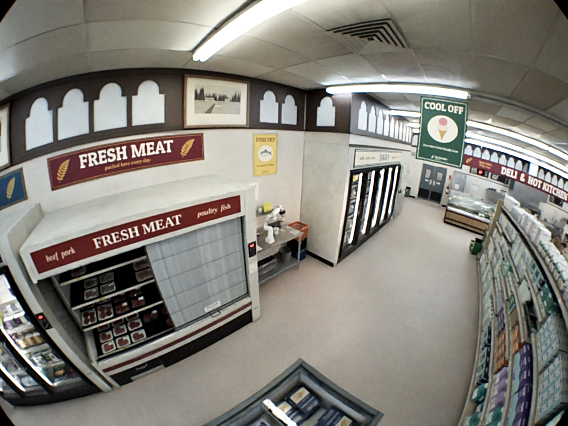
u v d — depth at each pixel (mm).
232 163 3176
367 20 1020
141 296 2021
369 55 1680
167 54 1561
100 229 1226
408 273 4111
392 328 2757
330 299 3497
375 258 4750
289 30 1342
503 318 1605
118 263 1735
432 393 1541
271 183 3899
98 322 1524
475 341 2058
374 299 3438
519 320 1119
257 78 2922
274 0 801
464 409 1046
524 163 5059
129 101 1792
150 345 1749
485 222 5558
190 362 2150
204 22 1096
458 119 1226
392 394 1709
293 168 4209
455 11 525
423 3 604
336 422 1123
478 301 2888
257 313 2972
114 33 814
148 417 1233
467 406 1052
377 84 2584
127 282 1877
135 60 1463
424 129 1479
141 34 1002
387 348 2413
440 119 1345
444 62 1287
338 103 3355
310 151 4140
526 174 3983
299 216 4812
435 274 3976
